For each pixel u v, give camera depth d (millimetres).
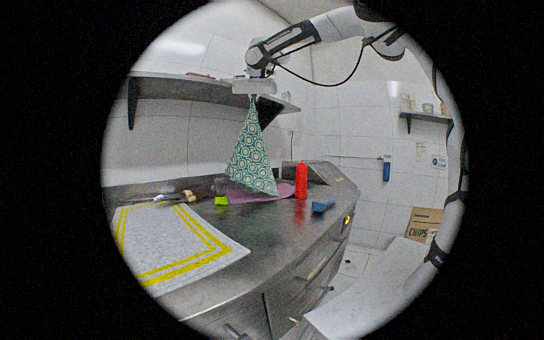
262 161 655
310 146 1745
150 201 452
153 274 120
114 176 310
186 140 677
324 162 1487
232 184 922
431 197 895
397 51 169
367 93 1294
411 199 1078
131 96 253
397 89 1035
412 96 850
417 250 256
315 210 525
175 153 631
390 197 1255
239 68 858
